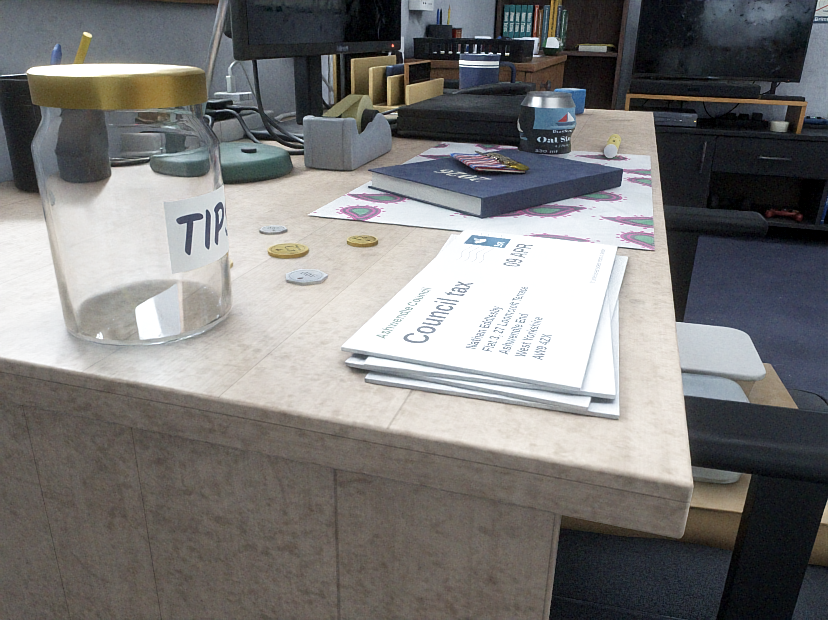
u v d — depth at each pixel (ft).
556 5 10.599
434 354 1.035
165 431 1.017
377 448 0.915
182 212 1.056
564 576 1.925
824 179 9.886
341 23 3.168
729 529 1.966
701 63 10.342
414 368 1.008
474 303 1.231
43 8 2.718
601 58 11.282
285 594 1.114
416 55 6.762
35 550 1.266
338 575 1.065
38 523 1.235
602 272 1.405
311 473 1.007
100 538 1.200
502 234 1.650
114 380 1.011
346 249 1.617
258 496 1.054
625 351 1.133
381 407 0.949
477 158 2.289
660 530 0.835
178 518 1.124
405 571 1.022
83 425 1.110
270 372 1.037
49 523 1.226
